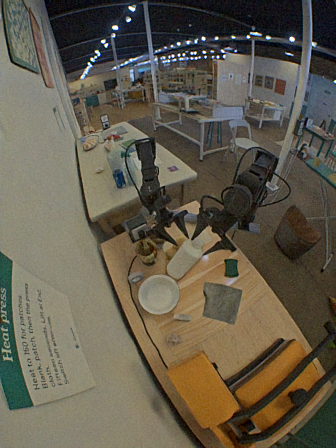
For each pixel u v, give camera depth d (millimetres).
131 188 1029
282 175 2483
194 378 269
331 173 1095
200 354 303
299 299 1289
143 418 247
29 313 173
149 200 537
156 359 560
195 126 3948
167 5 1606
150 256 736
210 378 265
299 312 1211
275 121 4711
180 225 562
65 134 1206
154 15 2280
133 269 813
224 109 2134
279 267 1532
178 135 3577
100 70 11839
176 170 1107
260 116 4041
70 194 776
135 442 145
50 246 356
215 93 4782
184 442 266
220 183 2380
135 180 1015
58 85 1277
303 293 1314
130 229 827
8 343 103
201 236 896
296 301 1284
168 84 7743
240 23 2332
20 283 184
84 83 7293
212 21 2656
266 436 172
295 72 3379
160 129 3930
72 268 443
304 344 488
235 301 672
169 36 5125
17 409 51
